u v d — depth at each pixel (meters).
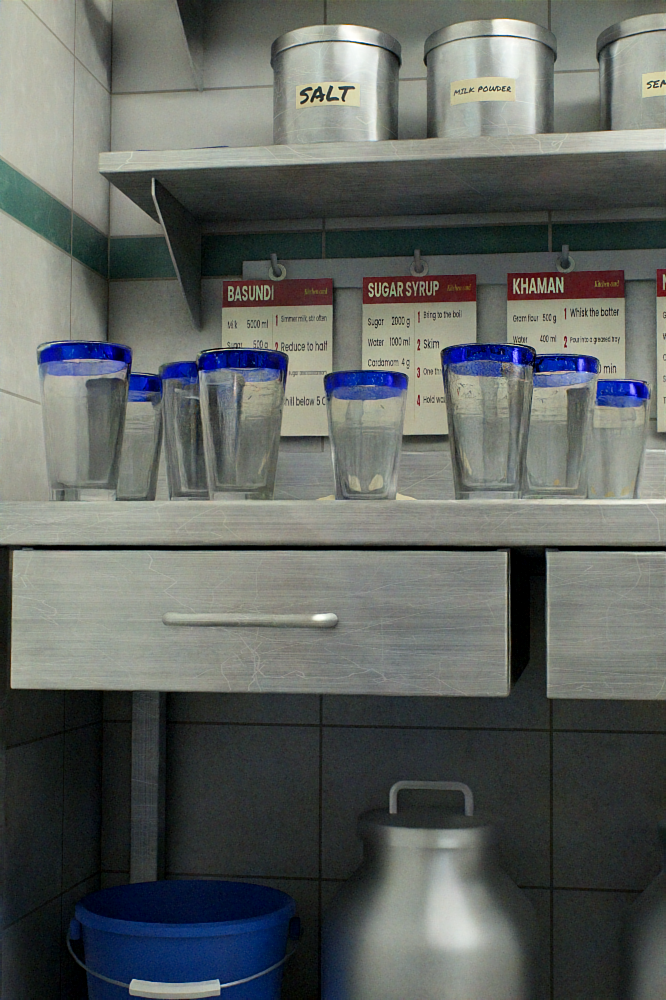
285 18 2.030
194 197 1.897
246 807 1.978
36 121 1.780
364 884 1.532
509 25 1.758
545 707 1.923
